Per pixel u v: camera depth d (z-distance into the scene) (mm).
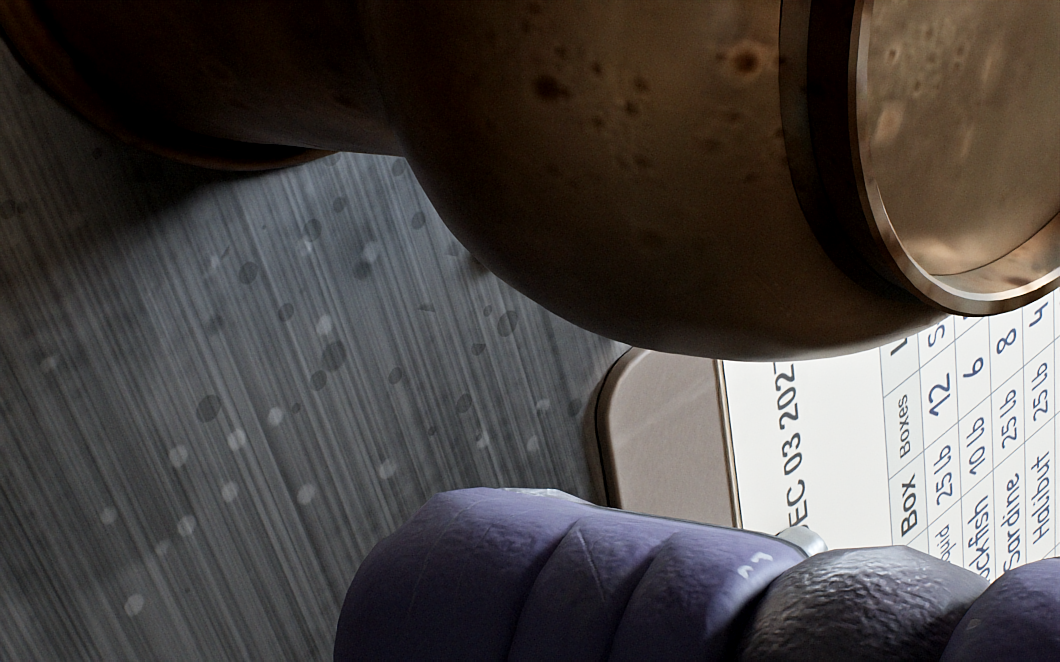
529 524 91
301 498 371
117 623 350
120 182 321
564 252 231
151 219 328
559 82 215
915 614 81
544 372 404
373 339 370
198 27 276
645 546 88
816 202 219
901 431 491
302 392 362
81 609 344
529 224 230
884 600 81
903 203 229
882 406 482
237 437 355
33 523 331
